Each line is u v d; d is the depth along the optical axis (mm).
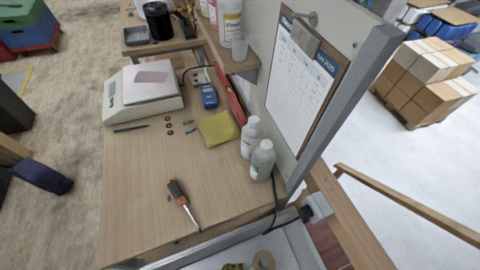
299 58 412
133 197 642
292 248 836
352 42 290
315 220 567
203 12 760
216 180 688
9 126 1708
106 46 2663
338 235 563
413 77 3412
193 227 596
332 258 1942
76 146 1730
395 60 3642
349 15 283
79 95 2099
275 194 659
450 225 1147
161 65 904
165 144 767
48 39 2389
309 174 628
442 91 3190
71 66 2381
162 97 793
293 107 490
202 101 914
